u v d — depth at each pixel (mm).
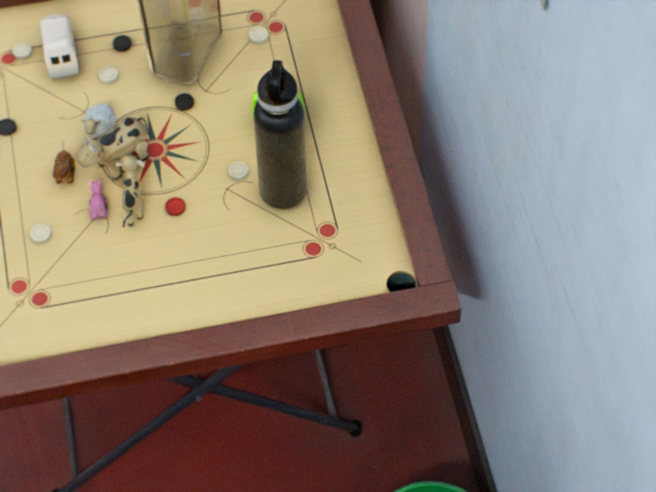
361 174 2414
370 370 2917
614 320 1789
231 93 2504
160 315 2279
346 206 2381
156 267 2325
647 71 1526
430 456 2819
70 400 2889
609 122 1675
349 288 2301
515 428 2433
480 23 2183
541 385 2207
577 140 1808
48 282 2313
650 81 1522
